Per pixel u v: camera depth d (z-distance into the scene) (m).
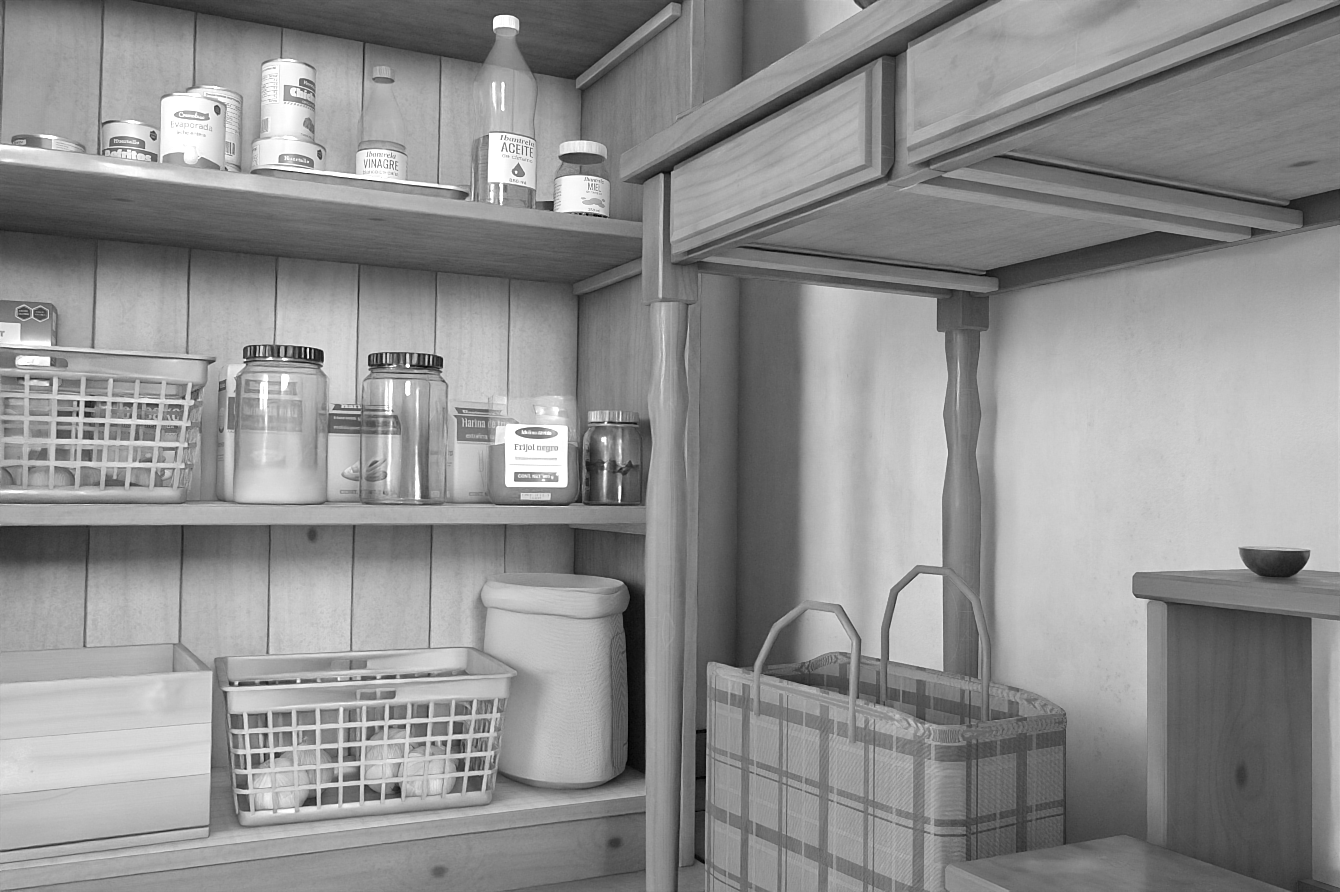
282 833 1.366
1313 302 1.128
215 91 1.590
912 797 0.976
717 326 2.094
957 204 1.077
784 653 1.952
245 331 1.708
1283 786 1.027
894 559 1.695
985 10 0.801
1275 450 1.160
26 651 1.489
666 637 1.263
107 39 1.635
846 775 1.044
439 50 1.822
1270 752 1.020
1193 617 0.981
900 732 0.988
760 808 1.148
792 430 1.947
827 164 0.968
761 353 2.042
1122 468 1.329
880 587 1.723
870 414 1.756
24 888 1.233
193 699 1.340
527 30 1.737
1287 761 1.030
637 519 1.557
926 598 1.629
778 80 1.019
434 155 1.840
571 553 1.928
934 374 1.626
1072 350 1.401
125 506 1.283
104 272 1.627
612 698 1.584
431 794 1.468
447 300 1.844
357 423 1.656
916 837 0.973
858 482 1.778
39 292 1.591
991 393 1.523
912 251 1.292
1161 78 0.694
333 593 1.756
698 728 2.060
